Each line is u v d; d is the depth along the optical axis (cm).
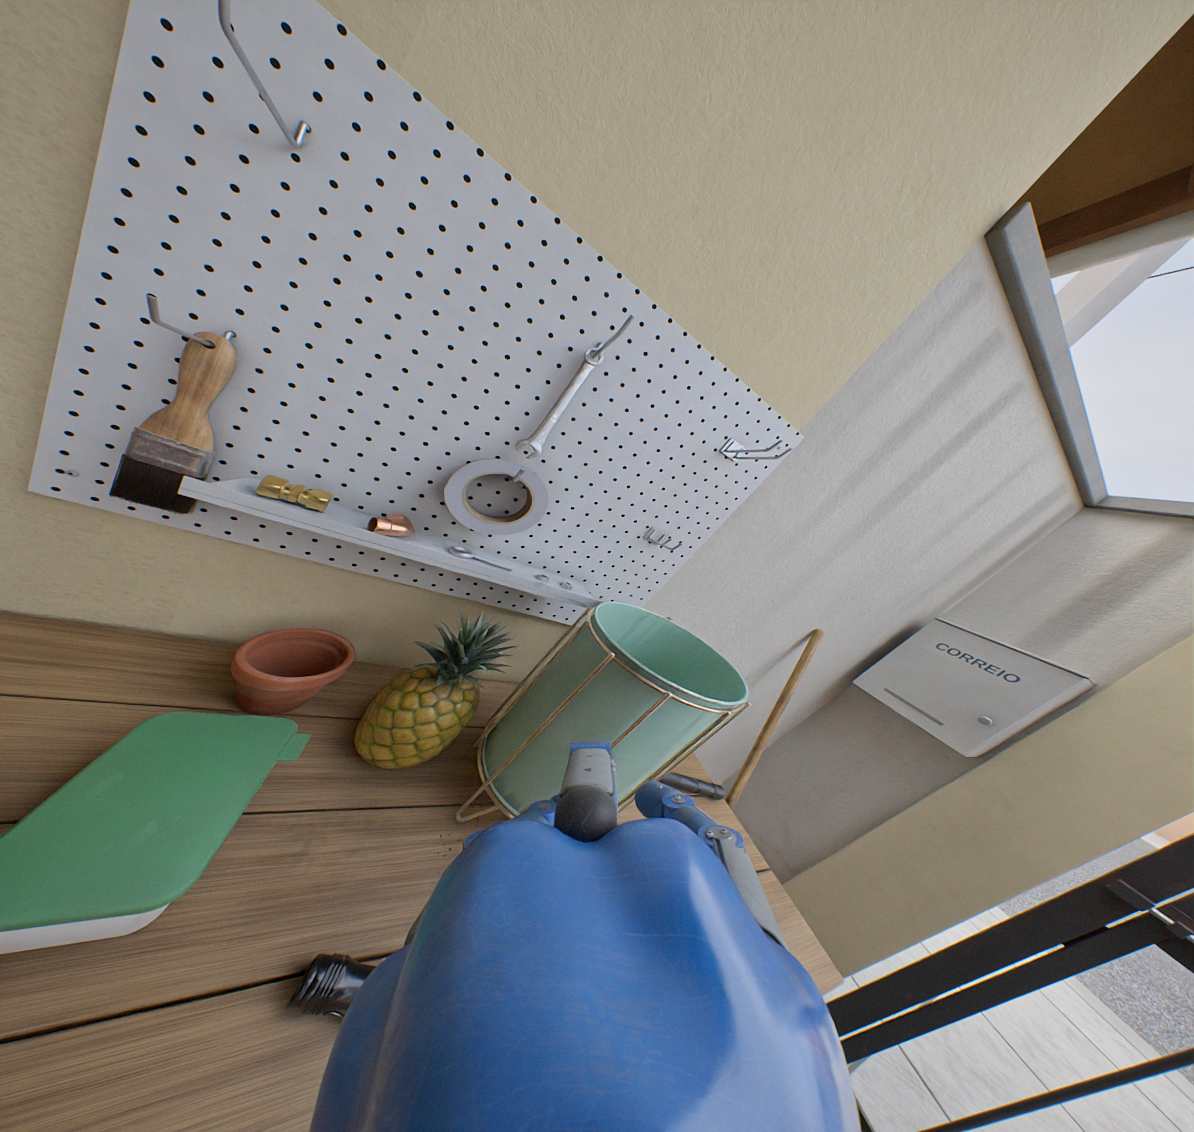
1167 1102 122.7
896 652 96.5
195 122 23.8
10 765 26.9
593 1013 5.1
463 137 27.4
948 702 83.6
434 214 29.2
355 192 27.4
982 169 40.6
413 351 33.7
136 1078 18.5
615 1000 5.3
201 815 24.4
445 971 5.6
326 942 25.7
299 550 40.8
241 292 28.6
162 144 23.9
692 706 28.8
